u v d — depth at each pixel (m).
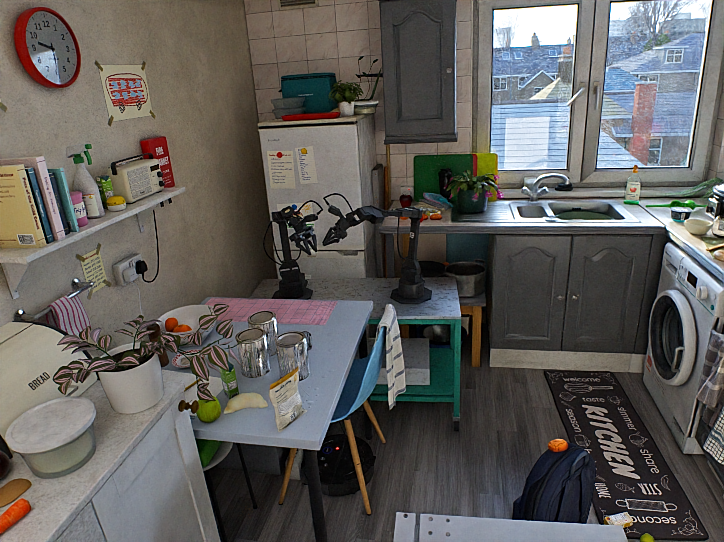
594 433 2.396
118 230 1.955
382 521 2.011
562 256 2.652
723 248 2.133
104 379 1.197
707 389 1.813
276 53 3.130
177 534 1.345
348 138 2.606
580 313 2.761
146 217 2.073
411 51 2.680
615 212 2.813
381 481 2.215
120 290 1.972
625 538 0.920
